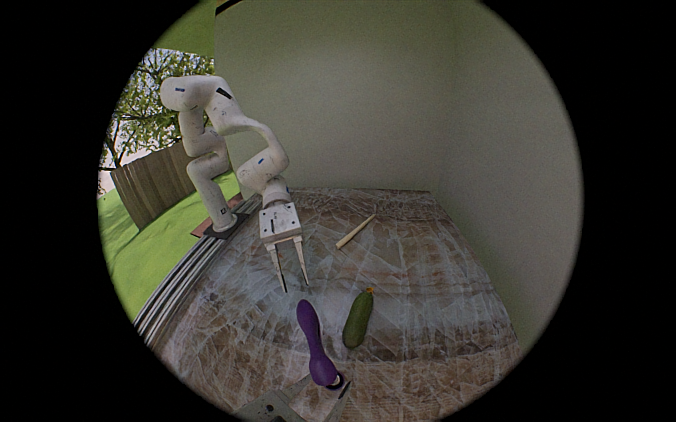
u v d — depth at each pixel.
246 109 0.869
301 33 0.578
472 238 0.591
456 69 0.562
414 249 0.464
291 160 1.054
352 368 0.186
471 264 0.367
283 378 0.159
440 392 0.104
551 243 0.172
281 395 0.058
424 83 0.671
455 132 0.732
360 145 0.942
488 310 0.224
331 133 0.922
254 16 0.476
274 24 0.531
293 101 0.830
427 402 0.094
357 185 1.098
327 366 0.091
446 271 0.368
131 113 2.360
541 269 0.187
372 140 0.914
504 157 0.389
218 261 0.414
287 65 0.700
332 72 0.714
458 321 0.231
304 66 0.702
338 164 1.031
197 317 0.228
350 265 0.429
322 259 0.452
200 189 0.412
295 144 0.987
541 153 0.213
